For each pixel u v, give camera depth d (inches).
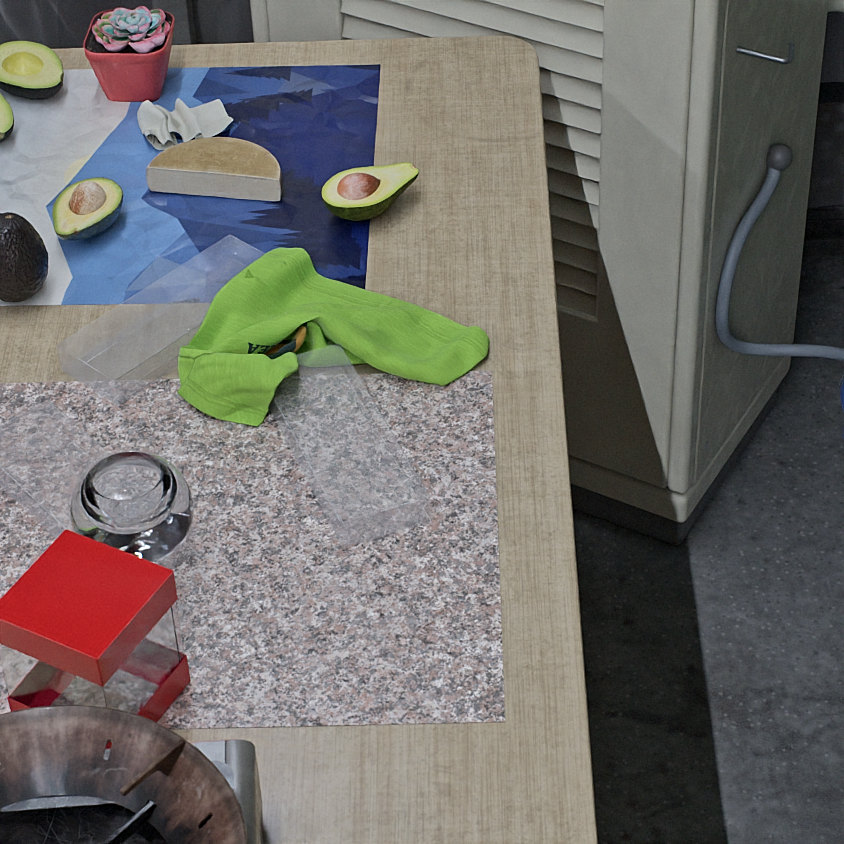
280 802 63.73
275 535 72.08
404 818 63.12
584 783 63.85
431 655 67.82
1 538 72.44
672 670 106.24
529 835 62.50
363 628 68.79
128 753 58.75
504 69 92.98
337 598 69.81
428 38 95.08
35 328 80.82
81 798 59.93
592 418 108.70
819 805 99.75
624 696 105.10
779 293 112.26
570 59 96.27
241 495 73.59
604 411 107.96
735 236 101.87
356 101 91.50
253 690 67.00
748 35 94.96
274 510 72.98
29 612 63.08
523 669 67.29
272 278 80.61
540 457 74.52
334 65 93.67
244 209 85.98
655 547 112.63
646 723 103.78
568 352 106.77
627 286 102.12
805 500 114.85
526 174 87.11
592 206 100.92
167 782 58.12
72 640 62.19
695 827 99.06
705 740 102.87
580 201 101.14
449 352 77.91
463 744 65.12
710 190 97.06
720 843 98.34
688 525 112.64
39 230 85.41
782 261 110.88
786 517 113.95
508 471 74.05
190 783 57.73
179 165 86.35
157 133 89.64
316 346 77.76
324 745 65.29
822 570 110.96
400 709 66.21
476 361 78.06
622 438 108.45
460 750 64.95
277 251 81.91
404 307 80.39
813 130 108.39
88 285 82.65
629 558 112.10
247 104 91.63
